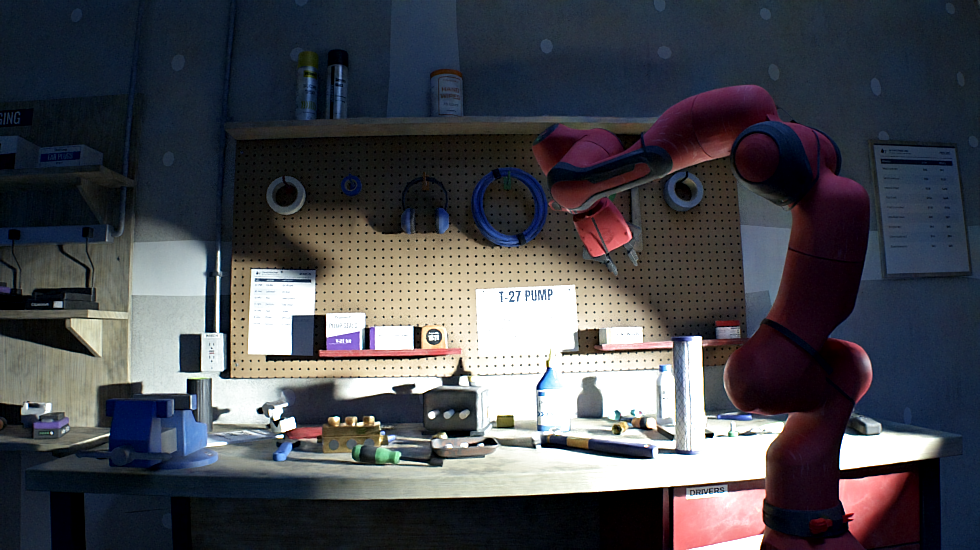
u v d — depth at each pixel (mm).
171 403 1080
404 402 1799
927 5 2048
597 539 1735
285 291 1793
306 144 1846
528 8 1957
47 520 1698
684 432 1230
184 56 1884
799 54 1991
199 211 1831
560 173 1088
